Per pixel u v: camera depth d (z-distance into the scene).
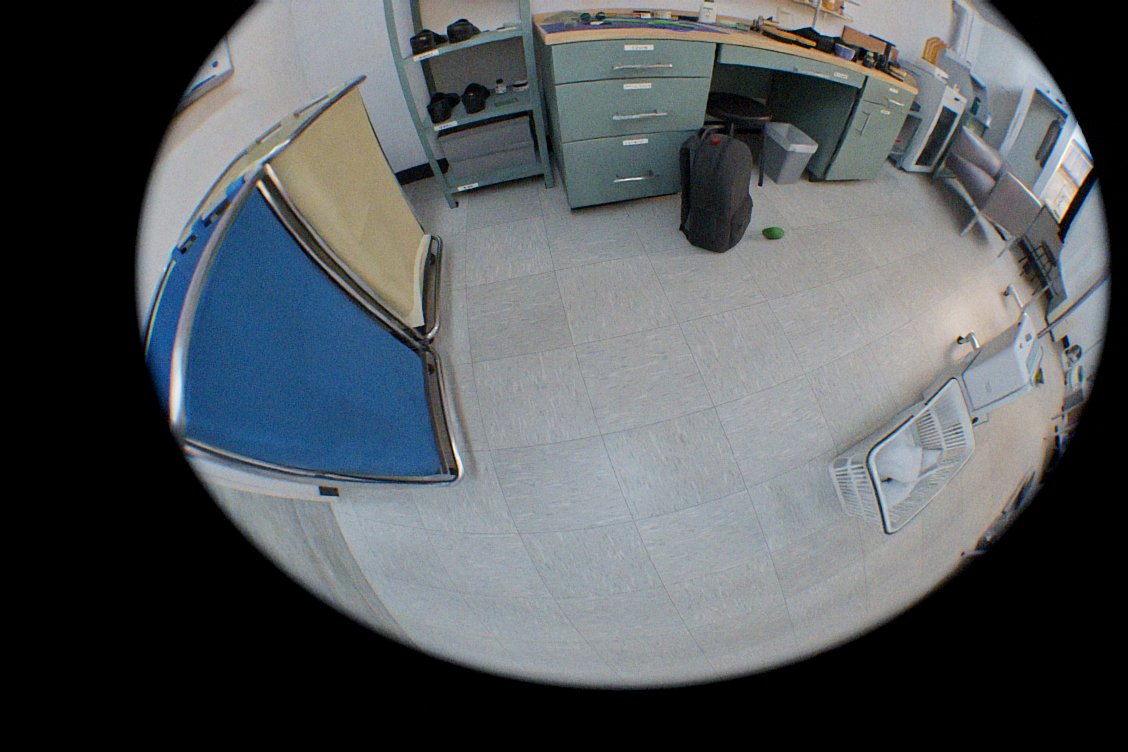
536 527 0.623
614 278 1.139
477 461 0.744
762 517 0.629
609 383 0.916
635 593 0.463
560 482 0.725
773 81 1.422
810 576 0.419
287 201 0.333
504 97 1.107
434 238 1.094
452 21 0.821
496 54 1.062
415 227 0.926
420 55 0.701
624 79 0.795
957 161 1.306
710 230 1.085
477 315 1.043
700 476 0.736
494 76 1.165
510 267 1.164
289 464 0.176
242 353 0.171
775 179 1.473
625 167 1.104
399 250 0.783
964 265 1.210
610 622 0.359
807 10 0.976
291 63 0.498
